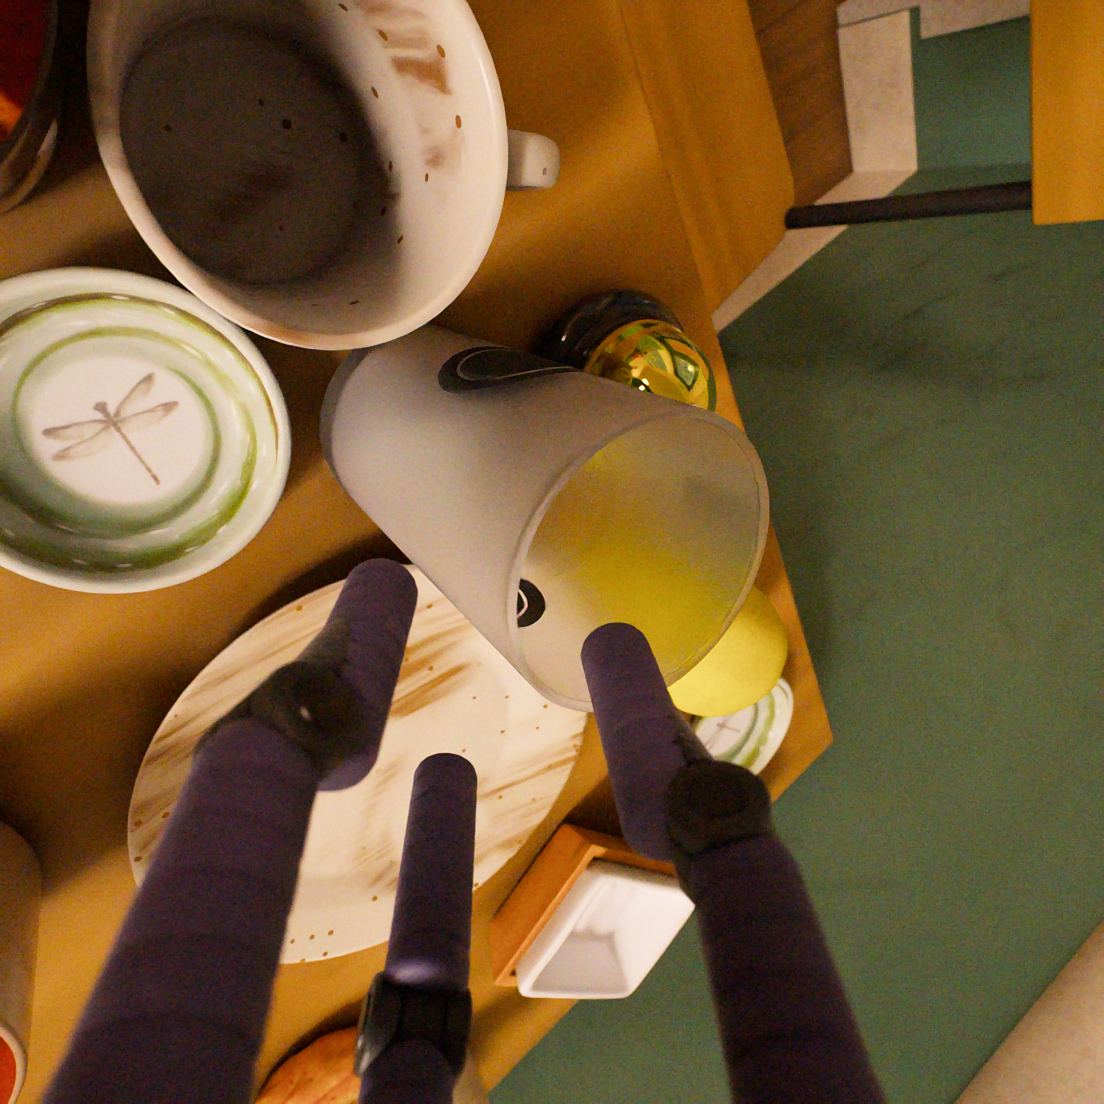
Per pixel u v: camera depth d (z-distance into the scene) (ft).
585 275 0.922
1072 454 2.267
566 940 1.398
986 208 1.841
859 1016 1.513
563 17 0.780
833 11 3.831
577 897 1.243
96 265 0.649
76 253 0.638
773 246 2.304
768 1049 0.212
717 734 1.489
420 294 0.542
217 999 0.169
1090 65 1.484
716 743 1.502
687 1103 1.536
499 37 0.753
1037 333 2.718
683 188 2.036
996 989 1.451
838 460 2.703
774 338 3.486
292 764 0.239
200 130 0.632
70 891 0.883
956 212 1.898
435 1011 0.346
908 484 2.471
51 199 0.615
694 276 1.016
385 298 0.569
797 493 2.675
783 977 0.228
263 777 0.227
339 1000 1.232
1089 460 2.225
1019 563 2.081
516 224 0.845
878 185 4.105
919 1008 1.480
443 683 1.038
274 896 0.200
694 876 0.282
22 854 0.773
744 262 2.267
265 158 0.666
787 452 2.861
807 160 4.145
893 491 2.479
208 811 0.213
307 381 0.790
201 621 0.834
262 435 0.735
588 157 0.859
